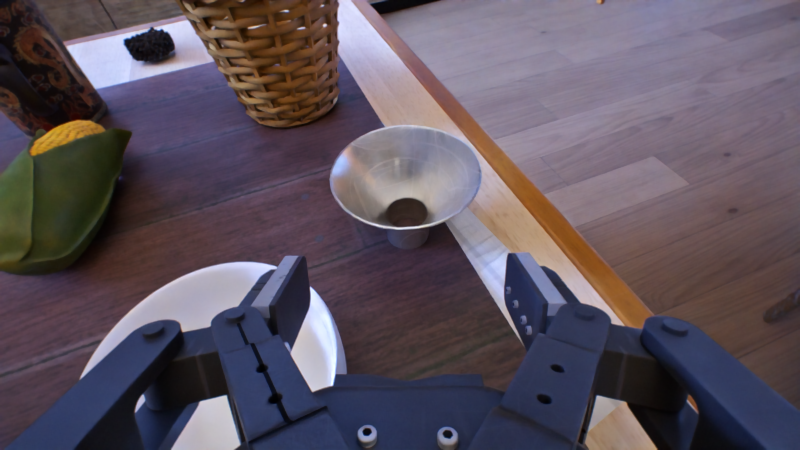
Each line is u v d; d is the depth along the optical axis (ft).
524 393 0.218
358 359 0.701
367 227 0.898
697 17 6.559
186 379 0.313
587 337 0.290
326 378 0.619
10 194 0.758
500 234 0.869
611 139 4.731
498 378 0.664
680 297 3.360
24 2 1.019
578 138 4.785
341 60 1.411
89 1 5.608
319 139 1.122
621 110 5.082
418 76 1.324
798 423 0.213
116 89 1.388
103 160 0.947
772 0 6.767
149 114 1.268
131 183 1.054
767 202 3.954
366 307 0.767
